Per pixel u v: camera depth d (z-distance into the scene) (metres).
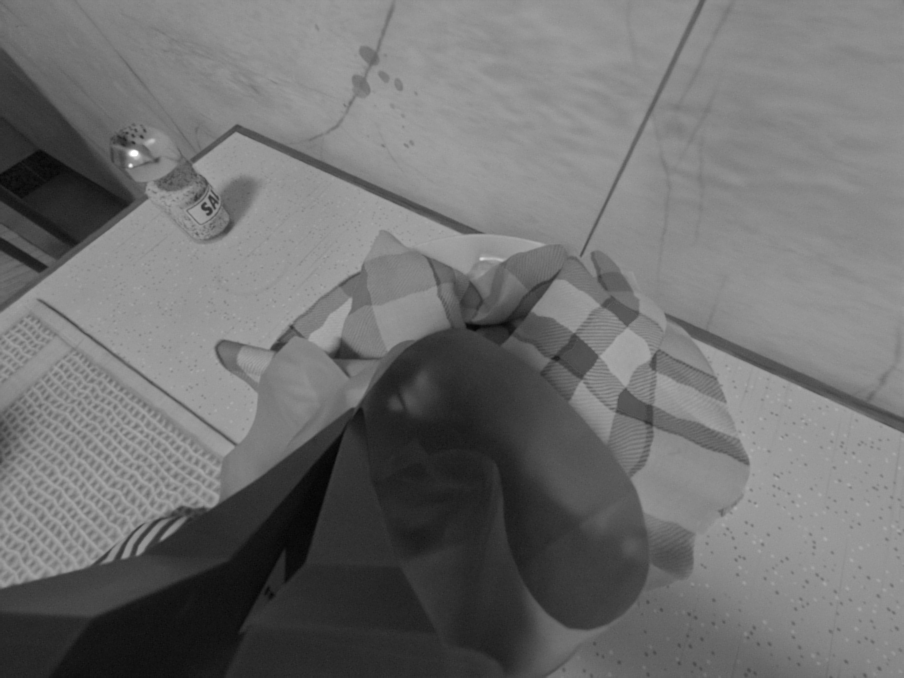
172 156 0.235
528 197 0.246
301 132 0.334
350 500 0.072
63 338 0.254
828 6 0.115
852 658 0.160
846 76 0.124
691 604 0.172
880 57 0.117
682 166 0.176
